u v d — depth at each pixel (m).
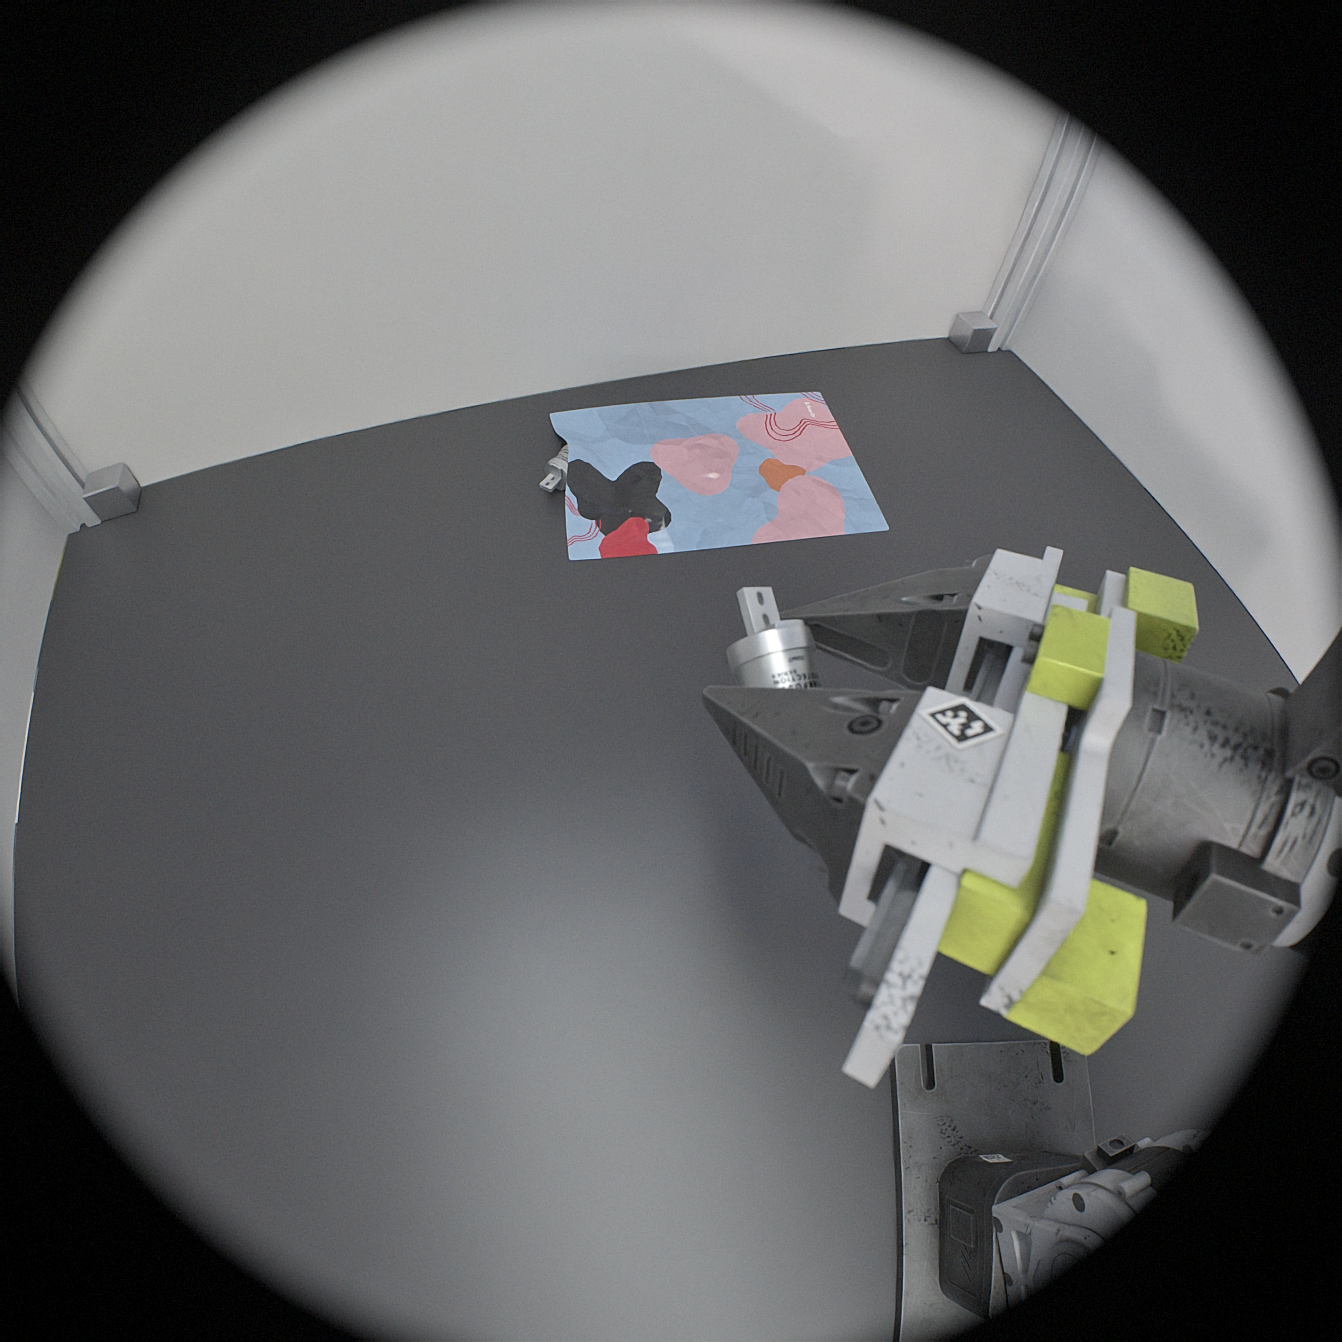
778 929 0.388
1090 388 0.647
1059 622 0.144
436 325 0.545
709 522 0.558
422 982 0.363
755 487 0.583
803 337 0.684
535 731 0.449
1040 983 0.113
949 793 0.119
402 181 0.434
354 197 0.431
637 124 0.451
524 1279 0.289
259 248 0.435
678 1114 0.334
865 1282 0.291
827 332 0.687
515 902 0.390
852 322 0.684
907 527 0.566
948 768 0.124
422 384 0.590
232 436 0.561
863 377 0.683
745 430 0.624
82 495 0.510
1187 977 0.373
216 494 0.559
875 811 0.119
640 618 0.503
